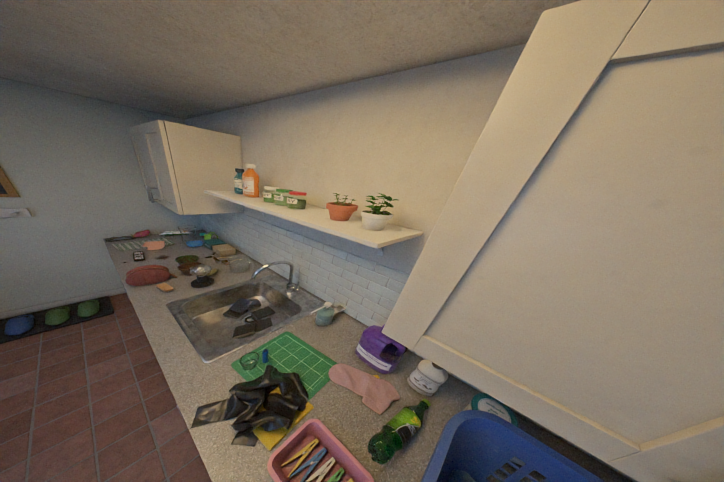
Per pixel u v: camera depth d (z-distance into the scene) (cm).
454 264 29.4
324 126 79.4
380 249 76.4
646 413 22.2
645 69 16.5
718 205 16.3
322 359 76.0
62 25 53.8
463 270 28.9
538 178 22.1
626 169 18.5
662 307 19.4
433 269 31.6
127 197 159.8
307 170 92.0
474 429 46.4
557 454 40.7
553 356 25.9
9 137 114.8
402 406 63.1
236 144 117.3
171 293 104.0
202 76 76.1
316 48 51.6
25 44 66.5
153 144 110.2
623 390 22.8
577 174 20.3
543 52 18.9
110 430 95.4
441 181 59.4
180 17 45.8
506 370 30.0
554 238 22.7
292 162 96.7
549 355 26.2
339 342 84.9
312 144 85.8
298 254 113.9
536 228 23.4
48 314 149.5
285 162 99.8
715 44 14.3
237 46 54.5
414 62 52.9
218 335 95.4
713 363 18.6
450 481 47.3
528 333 26.9
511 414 56.3
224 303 114.2
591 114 18.8
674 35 15.0
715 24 14.0
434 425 59.0
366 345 72.7
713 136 15.6
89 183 143.1
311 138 85.2
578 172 20.3
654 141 17.2
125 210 162.9
